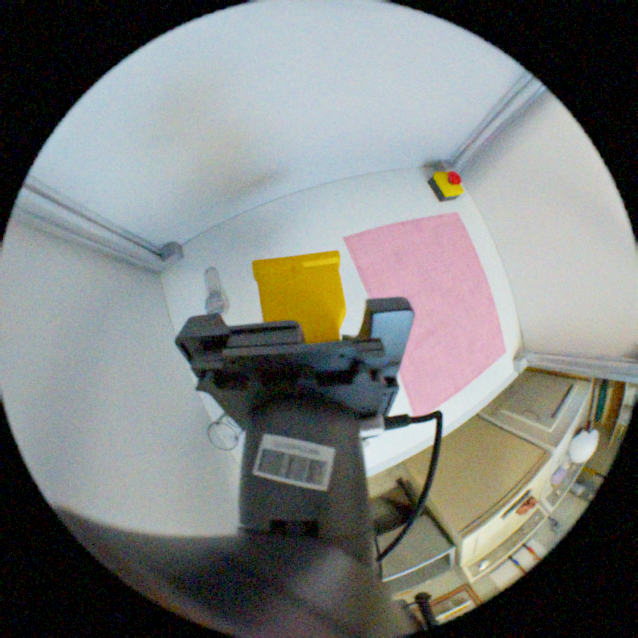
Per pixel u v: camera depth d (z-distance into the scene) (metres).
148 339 0.314
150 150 0.152
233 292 0.424
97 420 0.137
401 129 0.288
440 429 0.092
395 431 0.436
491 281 0.459
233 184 0.322
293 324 0.084
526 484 0.459
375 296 0.438
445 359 0.444
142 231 0.293
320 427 0.075
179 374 0.376
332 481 0.060
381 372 0.084
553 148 0.114
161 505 0.155
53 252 0.104
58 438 0.064
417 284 0.444
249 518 0.050
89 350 0.165
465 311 0.450
